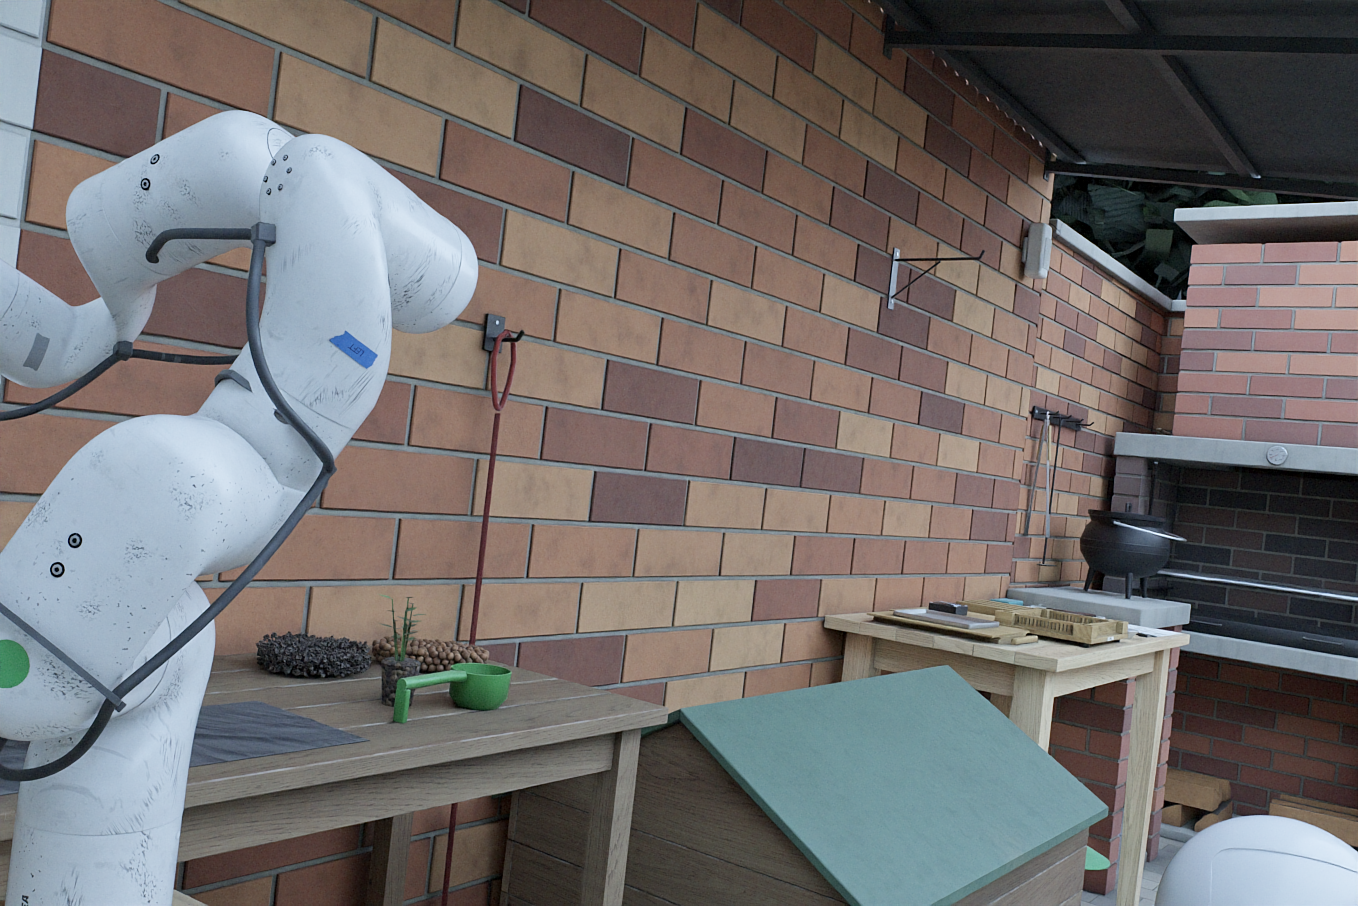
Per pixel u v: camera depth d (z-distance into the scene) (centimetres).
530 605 208.0
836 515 294.4
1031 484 402.4
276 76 160.0
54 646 61.9
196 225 79.8
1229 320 441.2
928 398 331.4
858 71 284.9
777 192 260.7
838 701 211.7
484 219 191.7
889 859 172.9
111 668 63.5
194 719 75.1
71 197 82.0
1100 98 319.5
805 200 270.3
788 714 196.6
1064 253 411.3
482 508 196.7
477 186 189.9
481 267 192.1
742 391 256.1
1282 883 168.0
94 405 143.3
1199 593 490.3
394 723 131.9
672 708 244.9
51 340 91.3
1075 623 288.4
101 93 140.9
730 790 174.8
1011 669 271.1
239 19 154.4
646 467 231.5
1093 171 378.0
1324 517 465.7
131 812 70.8
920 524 334.1
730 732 180.7
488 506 192.3
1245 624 433.1
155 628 64.1
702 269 240.7
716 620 255.3
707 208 240.3
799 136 266.0
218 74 152.6
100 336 91.3
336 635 175.0
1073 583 447.6
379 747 121.0
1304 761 462.8
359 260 69.0
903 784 196.6
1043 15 272.2
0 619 62.6
